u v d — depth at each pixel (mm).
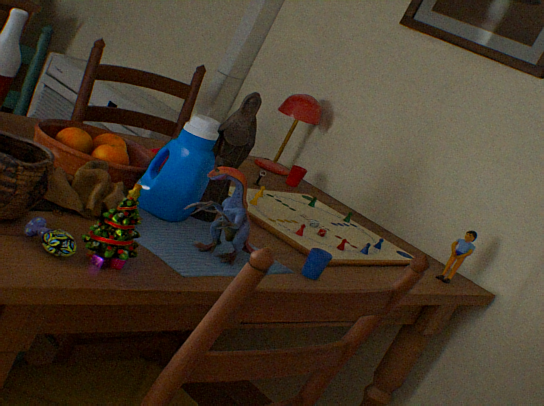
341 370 2388
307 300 1204
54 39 3540
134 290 1326
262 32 2717
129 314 1458
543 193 2063
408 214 2307
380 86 2420
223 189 1783
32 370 1560
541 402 2003
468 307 2156
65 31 3494
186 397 1674
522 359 2047
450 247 2211
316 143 2548
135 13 3203
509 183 2124
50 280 1243
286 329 2537
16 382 1508
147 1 3164
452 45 2281
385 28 2433
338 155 2488
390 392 2138
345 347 1425
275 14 2711
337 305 1255
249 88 2761
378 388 2136
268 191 2194
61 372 1593
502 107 2162
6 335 1270
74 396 1540
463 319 2161
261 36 2723
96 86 2955
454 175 2229
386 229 2347
